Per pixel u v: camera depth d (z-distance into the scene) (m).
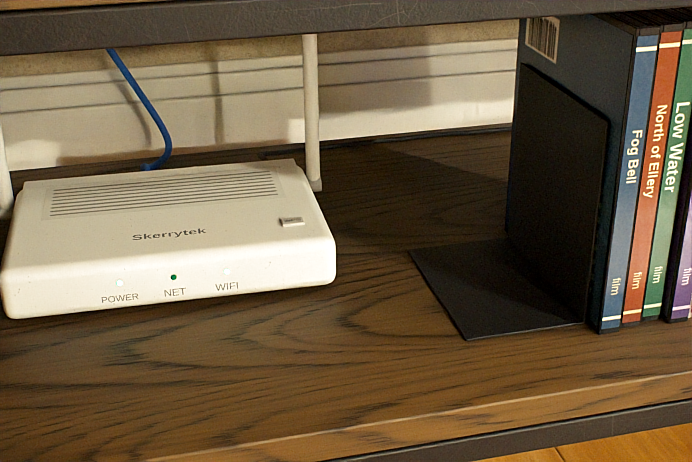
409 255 0.617
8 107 0.787
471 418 0.477
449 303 0.560
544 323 0.540
